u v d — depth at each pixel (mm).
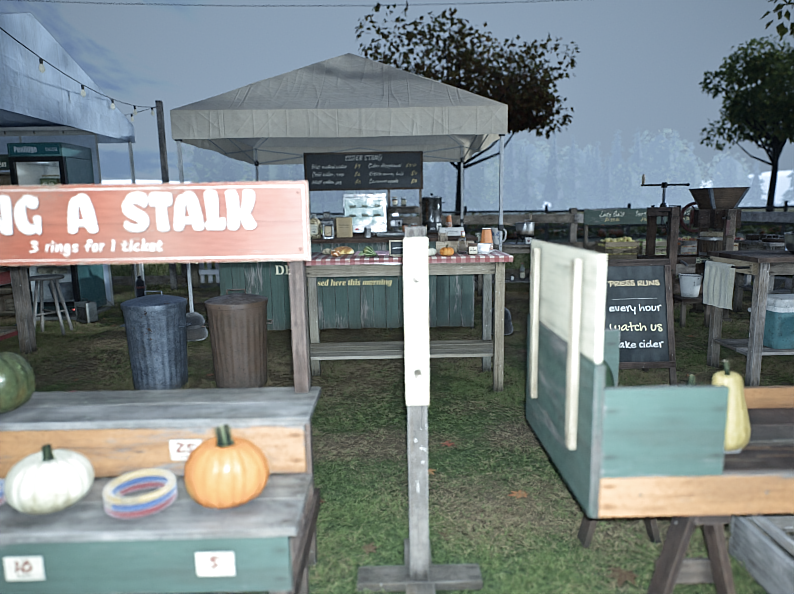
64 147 6189
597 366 1310
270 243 1704
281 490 1515
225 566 1348
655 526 1963
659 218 7906
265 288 5459
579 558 1911
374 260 3464
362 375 4066
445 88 5352
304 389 1798
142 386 3716
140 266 6986
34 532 1335
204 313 6588
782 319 3732
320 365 4127
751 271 3564
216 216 1689
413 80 5585
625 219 7901
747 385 3692
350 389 3738
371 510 2237
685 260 5715
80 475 1430
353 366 4299
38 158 6151
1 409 1629
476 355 3673
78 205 1678
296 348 1776
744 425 1633
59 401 1755
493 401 3463
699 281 5454
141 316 3608
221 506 1397
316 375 4087
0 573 1347
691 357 4372
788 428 1823
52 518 1395
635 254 7585
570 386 1442
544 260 1748
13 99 4625
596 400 1323
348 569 1867
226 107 4996
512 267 10411
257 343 3740
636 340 3669
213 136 4981
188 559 1348
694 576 1542
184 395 1792
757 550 1777
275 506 1434
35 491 1358
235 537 1337
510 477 2498
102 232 1692
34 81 4905
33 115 4881
